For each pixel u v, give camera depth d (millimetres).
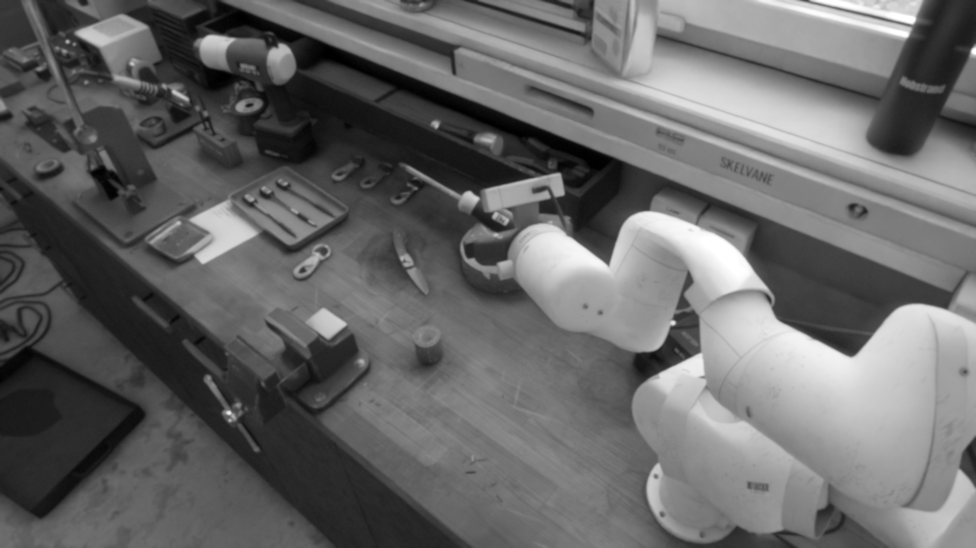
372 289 1197
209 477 1976
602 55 1064
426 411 1006
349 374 1044
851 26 909
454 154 1219
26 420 2141
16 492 1958
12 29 2474
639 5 953
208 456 2027
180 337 1460
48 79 1822
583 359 1065
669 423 619
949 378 407
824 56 954
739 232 1015
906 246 842
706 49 1158
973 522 421
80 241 1597
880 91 955
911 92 805
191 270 1252
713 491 586
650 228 603
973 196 798
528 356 1074
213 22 1617
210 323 1153
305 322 1041
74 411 2160
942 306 915
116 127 1324
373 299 1179
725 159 943
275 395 959
